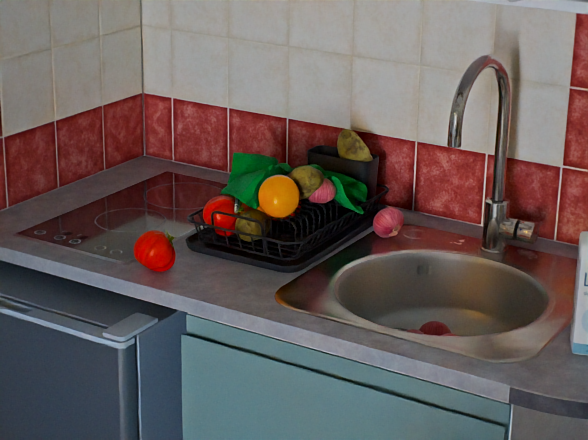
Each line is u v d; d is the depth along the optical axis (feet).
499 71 7.592
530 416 6.665
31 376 7.748
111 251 7.965
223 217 7.918
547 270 7.802
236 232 7.798
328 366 6.900
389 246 8.150
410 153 8.681
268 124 9.243
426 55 8.407
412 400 6.614
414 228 8.478
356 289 7.890
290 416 7.072
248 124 9.339
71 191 9.116
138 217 8.575
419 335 6.871
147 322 7.471
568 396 6.242
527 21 7.966
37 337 7.621
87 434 7.625
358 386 6.763
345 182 8.405
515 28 8.022
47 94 8.852
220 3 9.171
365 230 8.443
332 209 8.796
